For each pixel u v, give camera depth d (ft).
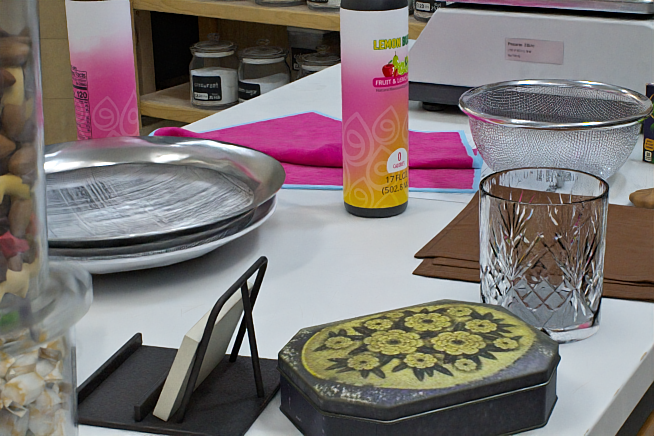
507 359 2.271
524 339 2.344
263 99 4.698
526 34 4.150
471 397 2.204
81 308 2.867
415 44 4.355
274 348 2.639
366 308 2.825
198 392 2.428
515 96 4.247
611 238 3.162
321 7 9.304
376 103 3.291
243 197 3.356
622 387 2.447
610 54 4.035
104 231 3.265
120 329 2.751
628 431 3.078
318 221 3.388
